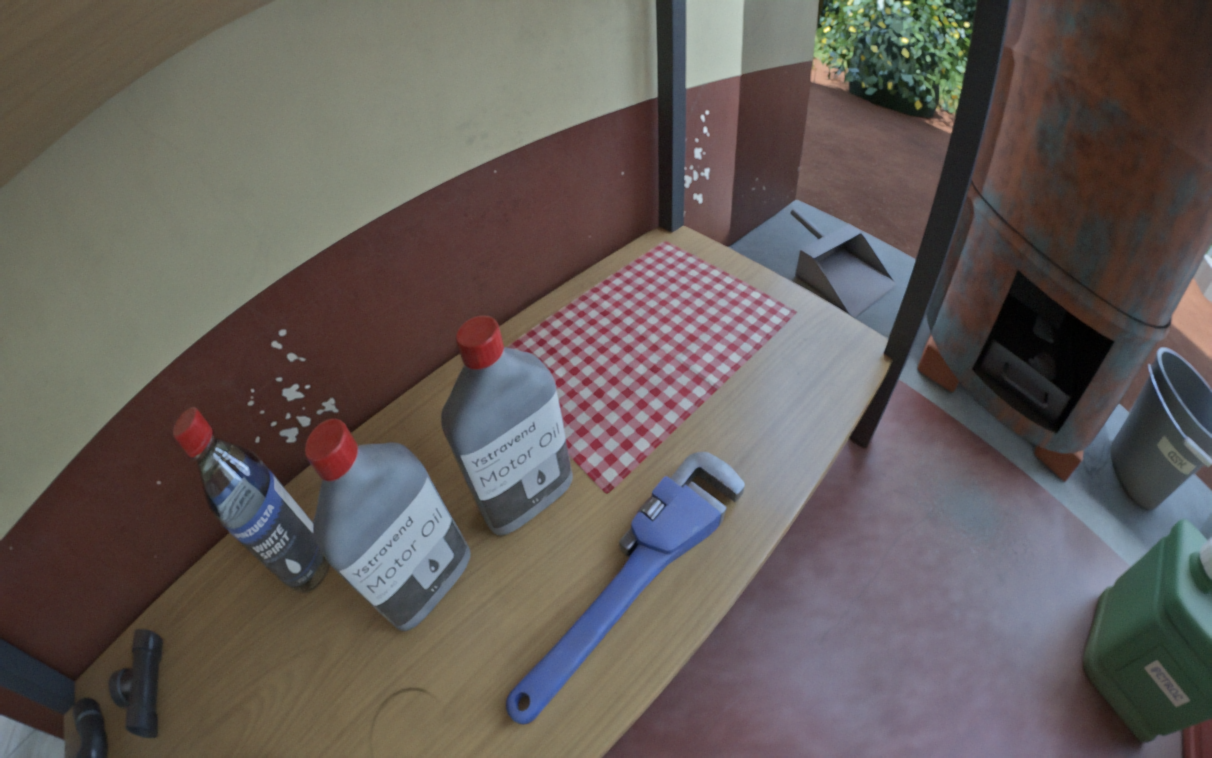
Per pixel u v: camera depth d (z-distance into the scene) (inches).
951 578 23.09
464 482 21.73
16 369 8.35
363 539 13.22
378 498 13.49
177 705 13.56
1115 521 22.31
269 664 15.68
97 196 9.65
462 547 18.14
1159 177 11.18
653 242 34.48
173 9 4.80
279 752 13.27
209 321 16.12
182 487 17.54
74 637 12.85
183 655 15.26
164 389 15.26
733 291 29.88
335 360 22.41
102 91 6.26
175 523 17.69
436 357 27.58
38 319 8.83
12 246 6.99
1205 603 9.42
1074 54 12.97
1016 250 21.59
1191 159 9.15
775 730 19.67
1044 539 23.13
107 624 14.82
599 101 27.04
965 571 23.17
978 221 25.18
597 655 16.33
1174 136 9.46
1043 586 21.13
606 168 30.35
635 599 17.67
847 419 22.50
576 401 24.53
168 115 10.90
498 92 22.06
